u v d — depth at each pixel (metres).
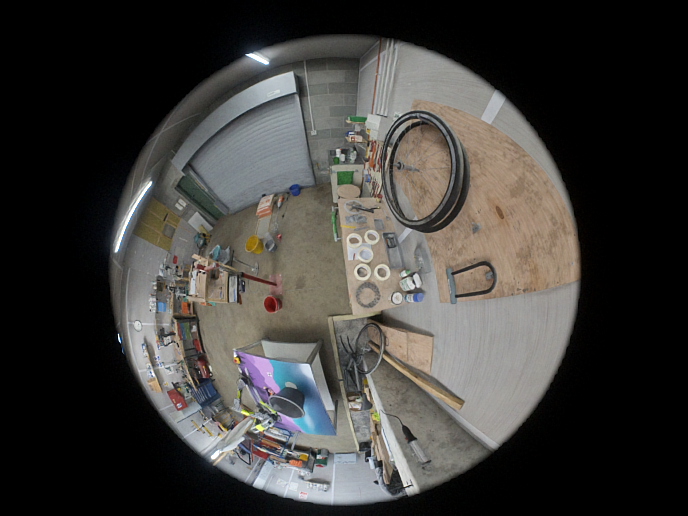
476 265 0.228
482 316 0.207
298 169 1.699
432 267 0.551
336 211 1.921
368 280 0.846
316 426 0.494
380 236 0.929
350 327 1.570
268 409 0.391
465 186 0.184
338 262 1.813
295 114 0.556
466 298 0.298
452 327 0.370
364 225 0.951
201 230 1.750
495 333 0.125
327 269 1.787
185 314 0.999
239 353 0.727
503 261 0.125
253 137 0.659
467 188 0.182
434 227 0.425
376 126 0.422
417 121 0.169
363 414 1.071
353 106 0.551
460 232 0.305
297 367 0.753
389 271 0.832
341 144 1.330
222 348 1.305
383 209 0.983
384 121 0.351
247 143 0.702
